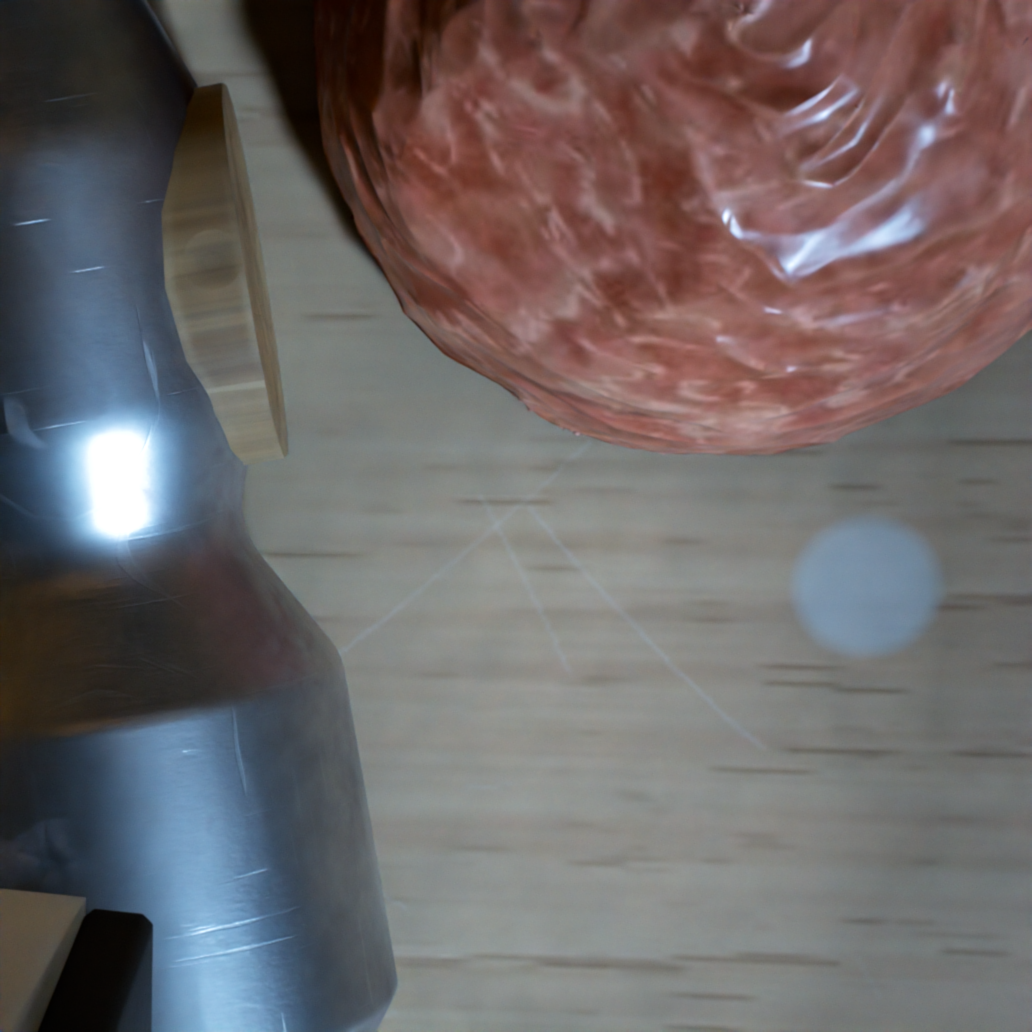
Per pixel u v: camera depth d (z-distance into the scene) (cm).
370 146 19.3
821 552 20.9
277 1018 19.0
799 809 21.3
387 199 19.4
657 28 17.7
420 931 21.8
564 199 18.5
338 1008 19.3
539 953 21.7
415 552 21.3
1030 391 20.6
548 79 18.1
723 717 21.2
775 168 17.8
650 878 21.5
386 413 21.1
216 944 18.8
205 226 18.8
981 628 20.9
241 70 20.8
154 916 18.8
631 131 18.0
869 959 21.4
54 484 18.9
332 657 19.7
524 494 21.1
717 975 21.5
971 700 21.0
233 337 18.9
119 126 18.7
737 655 21.1
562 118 18.2
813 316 18.4
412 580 21.3
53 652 19.0
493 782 21.5
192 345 18.9
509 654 21.3
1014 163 18.0
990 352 19.5
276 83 20.8
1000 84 17.8
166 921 18.8
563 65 18.0
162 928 18.8
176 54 19.5
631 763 21.4
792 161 17.8
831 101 17.6
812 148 17.7
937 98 17.7
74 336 18.7
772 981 21.5
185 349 18.9
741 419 19.3
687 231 18.1
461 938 21.7
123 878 18.8
